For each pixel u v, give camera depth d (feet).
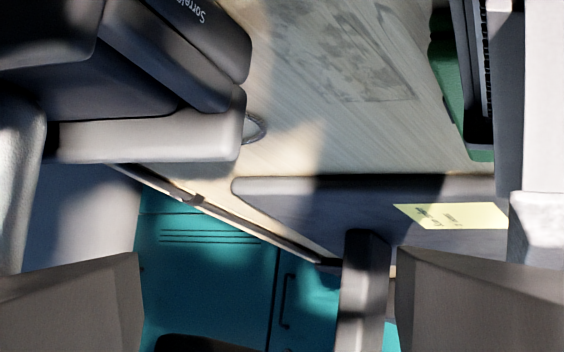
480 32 0.526
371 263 1.776
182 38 0.848
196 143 0.955
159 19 0.808
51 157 1.051
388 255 1.887
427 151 1.356
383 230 1.787
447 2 0.861
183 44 0.847
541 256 0.329
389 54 1.011
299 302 6.679
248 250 7.054
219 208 1.923
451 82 0.904
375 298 1.802
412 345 0.307
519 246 0.346
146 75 0.889
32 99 0.923
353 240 1.795
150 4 0.803
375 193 1.511
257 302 6.862
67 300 0.254
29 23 0.715
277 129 1.343
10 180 0.871
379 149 1.377
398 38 0.964
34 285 0.241
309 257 2.333
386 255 1.873
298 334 6.596
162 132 0.980
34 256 6.894
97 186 7.657
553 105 0.325
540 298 0.194
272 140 1.402
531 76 0.331
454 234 1.745
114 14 0.739
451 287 0.259
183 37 0.867
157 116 0.990
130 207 8.084
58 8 0.704
